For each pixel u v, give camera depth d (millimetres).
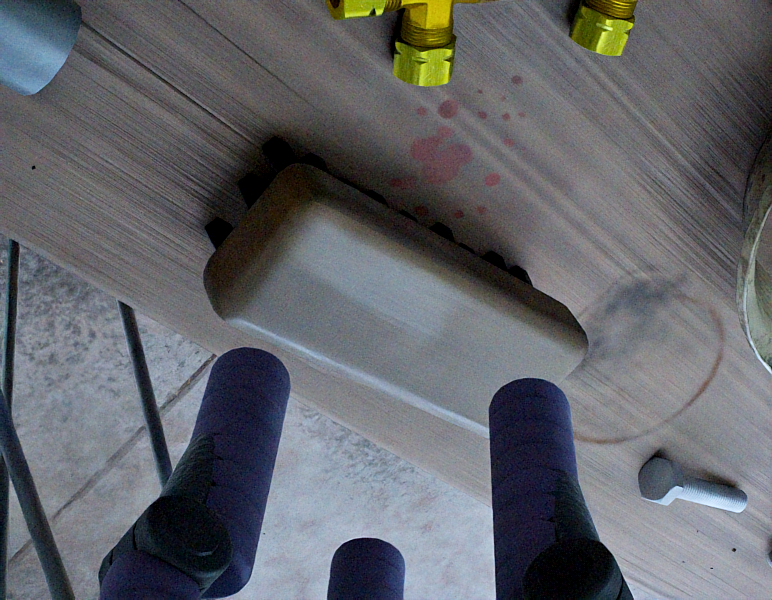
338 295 390
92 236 405
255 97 395
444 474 518
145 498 1695
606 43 401
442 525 1910
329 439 1738
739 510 579
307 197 373
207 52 381
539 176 446
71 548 1708
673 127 452
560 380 442
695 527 593
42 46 335
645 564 597
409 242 392
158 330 1547
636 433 541
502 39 410
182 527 196
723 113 455
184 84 385
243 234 385
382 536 1883
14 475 432
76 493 1661
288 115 402
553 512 213
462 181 437
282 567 1856
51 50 337
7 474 680
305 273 381
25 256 1431
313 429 1718
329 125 409
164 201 406
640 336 507
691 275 497
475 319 413
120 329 1529
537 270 471
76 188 393
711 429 555
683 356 522
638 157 455
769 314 487
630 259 482
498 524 216
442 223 445
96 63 372
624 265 483
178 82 384
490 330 417
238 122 398
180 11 371
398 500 1849
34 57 336
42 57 337
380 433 494
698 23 429
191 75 384
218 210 414
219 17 376
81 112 379
